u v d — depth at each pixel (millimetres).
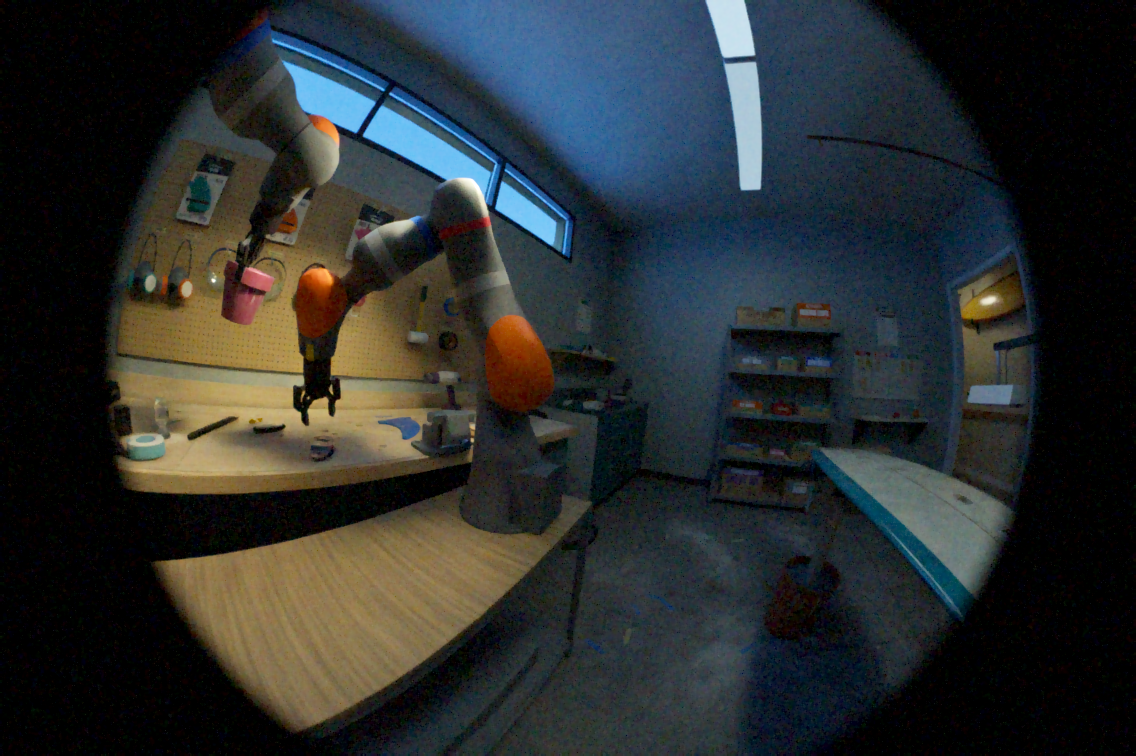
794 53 571
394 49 732
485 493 551
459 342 1576
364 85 795
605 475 2148
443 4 536
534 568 426
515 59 1059
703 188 2270
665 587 1142
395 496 1209
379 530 415
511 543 489
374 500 1097
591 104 1470
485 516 532
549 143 1937
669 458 2911
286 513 670
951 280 966
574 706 437
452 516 553
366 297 1061
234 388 524
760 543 1435
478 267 535
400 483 1245
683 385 2915
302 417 436
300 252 743
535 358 554
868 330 1803
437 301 1421
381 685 105
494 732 250
